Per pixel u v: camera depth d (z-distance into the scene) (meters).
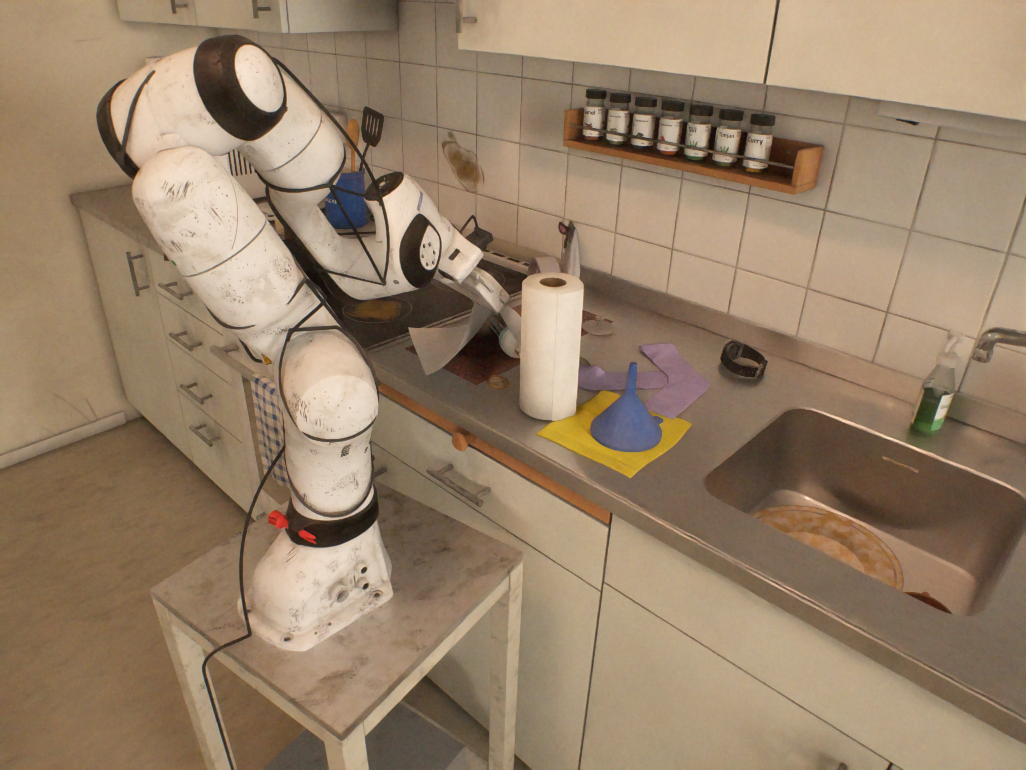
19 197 2.261
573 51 1.129
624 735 1.221
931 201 1.150
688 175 1.442
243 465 2.070
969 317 1.168
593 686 1.235
